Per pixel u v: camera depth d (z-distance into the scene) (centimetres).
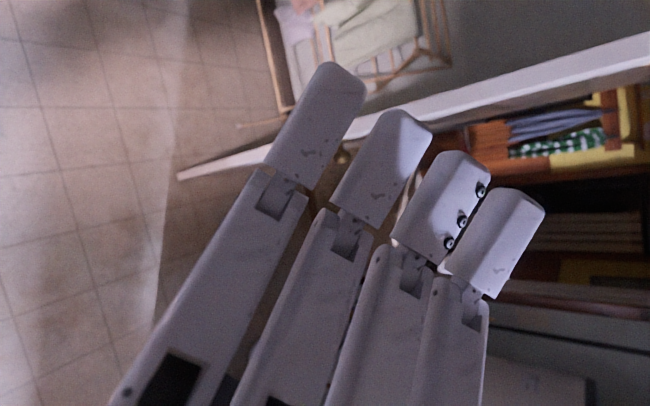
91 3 123.7
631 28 97.9
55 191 111.3
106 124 124.6
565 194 568.2
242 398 5.7
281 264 188.1
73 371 111.6
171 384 5.3
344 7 108.7
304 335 6.3
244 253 6.3
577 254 304.7
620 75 63.3
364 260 7.5
